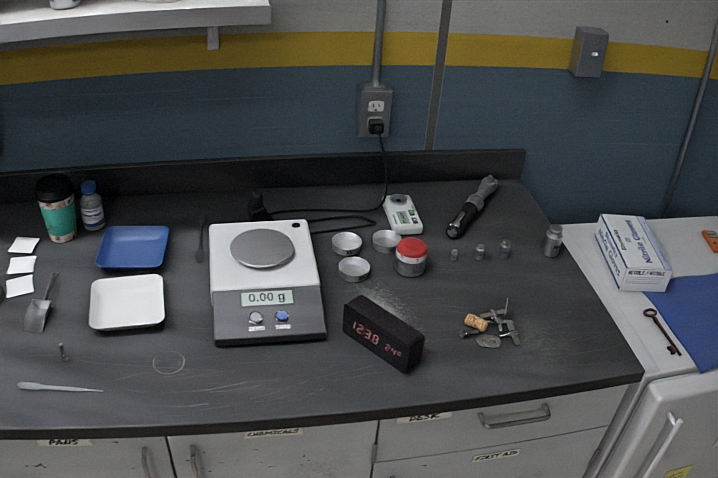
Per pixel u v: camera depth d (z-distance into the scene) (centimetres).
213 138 153.3
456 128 163.4
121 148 150.0
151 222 147.6
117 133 147.6
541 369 119.2
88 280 130.3
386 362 118.8
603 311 133.0
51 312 121.9
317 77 149.3
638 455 132.0
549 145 171.2
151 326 120.6
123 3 111.8
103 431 102.3
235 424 106.2
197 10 106.5
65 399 105.4
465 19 147.0
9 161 145.6
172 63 140.7
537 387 115.6
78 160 149.4
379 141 148.5
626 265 143.4
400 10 143.2
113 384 109.4
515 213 160.0
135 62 138.8
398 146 163.5
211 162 154.6
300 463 119.6
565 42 154.4
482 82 157.2
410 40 147.9
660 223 170.5
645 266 143.5
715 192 192.5
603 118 169.1
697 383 124.3
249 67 144.8
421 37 147.9
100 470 112.1
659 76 164.3
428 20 145.7
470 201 156.2
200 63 142.1
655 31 156.2
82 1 113.1
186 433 105.6
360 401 111.2
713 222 173.2
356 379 115.1
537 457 133.9
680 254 159.6
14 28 101.0
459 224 149.1
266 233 134.1
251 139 155.3
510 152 167.9
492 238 151.1
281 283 124.8
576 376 118.0
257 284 124.0
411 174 166.5
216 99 147.8
